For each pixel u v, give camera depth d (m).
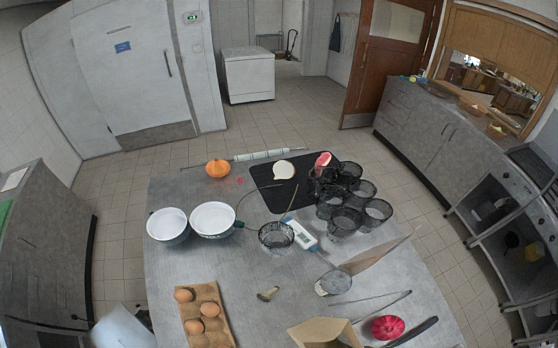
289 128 2.549
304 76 4.101
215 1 2.318
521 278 0.884
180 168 0.816
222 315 0.407
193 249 0.553
